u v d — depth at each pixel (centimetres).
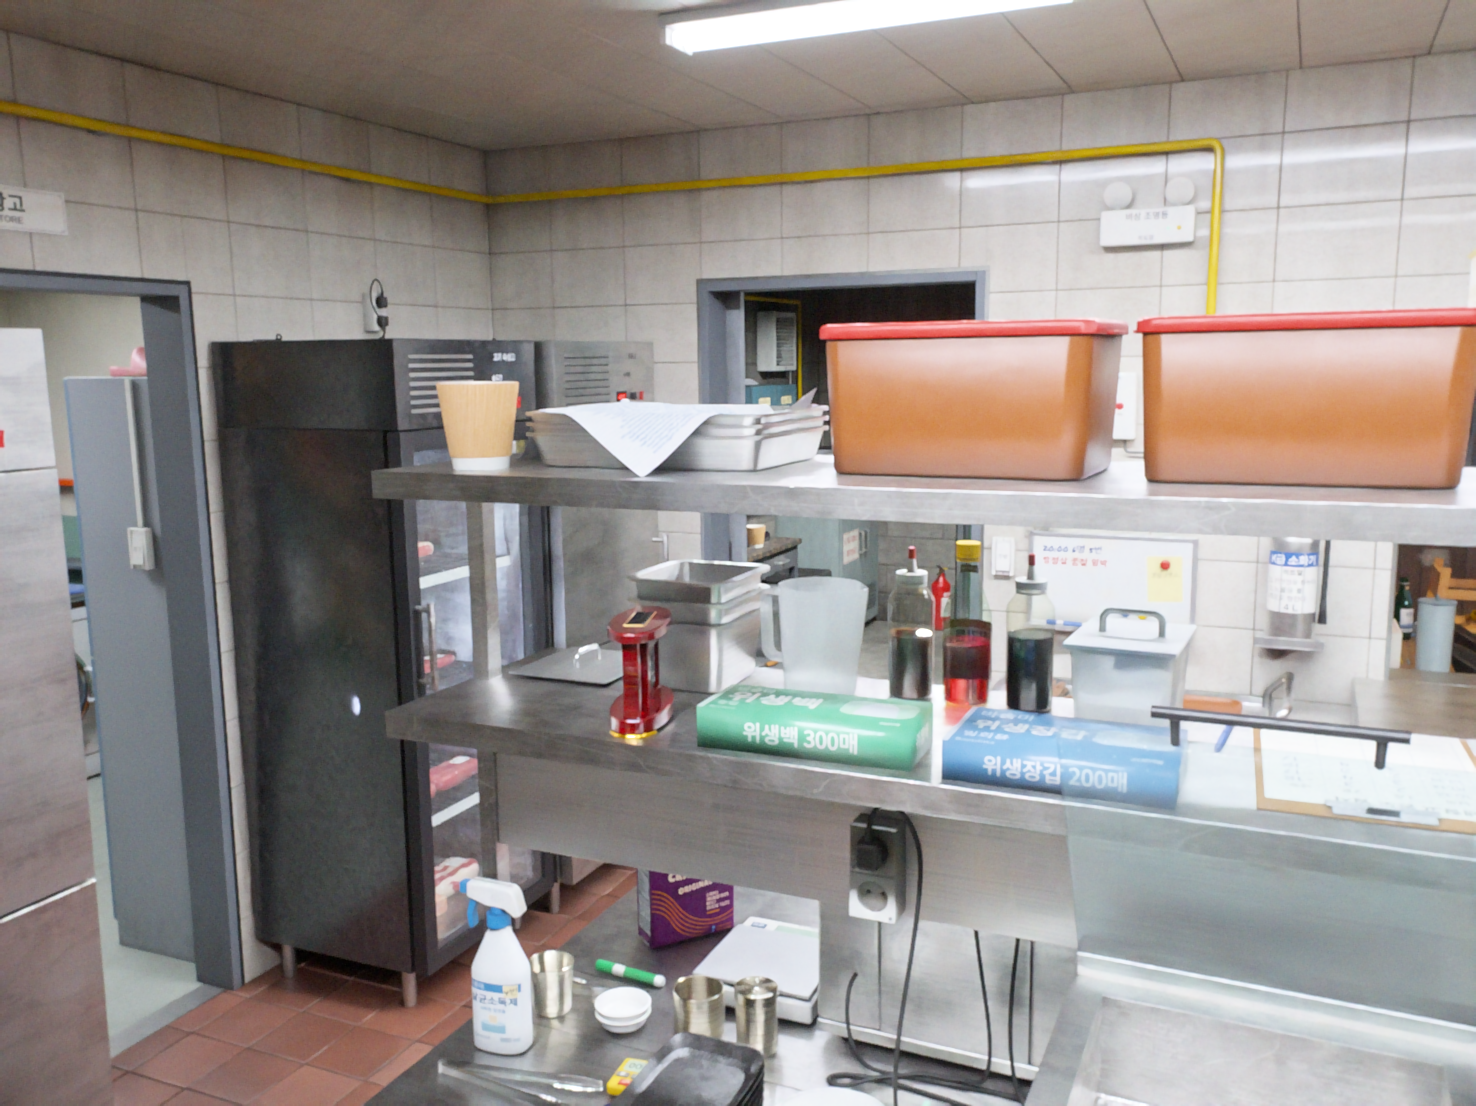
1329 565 362.2
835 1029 180.1
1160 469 132.1
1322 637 365.8
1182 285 367.9
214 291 351.0
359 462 333.6
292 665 354.4
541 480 149.8
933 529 849.3
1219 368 127.9
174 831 384.7
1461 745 145.3
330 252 391.0
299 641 352.0
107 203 319.5
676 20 279.4
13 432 215.1
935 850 156.1
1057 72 345.3
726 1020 188.4
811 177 403.6
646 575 176.5
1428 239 340.6
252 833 370.8
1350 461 124.8
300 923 367.9
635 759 150.1
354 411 331.6
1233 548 372.2
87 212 314.6
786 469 155.5
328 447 337.2
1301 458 126.5
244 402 347.1
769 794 164.7
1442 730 311.8
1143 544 381.3
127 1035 349.2
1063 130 374.9
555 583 394.9
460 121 403.7
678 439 149.3
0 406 212.8
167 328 344.0
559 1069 176.3
